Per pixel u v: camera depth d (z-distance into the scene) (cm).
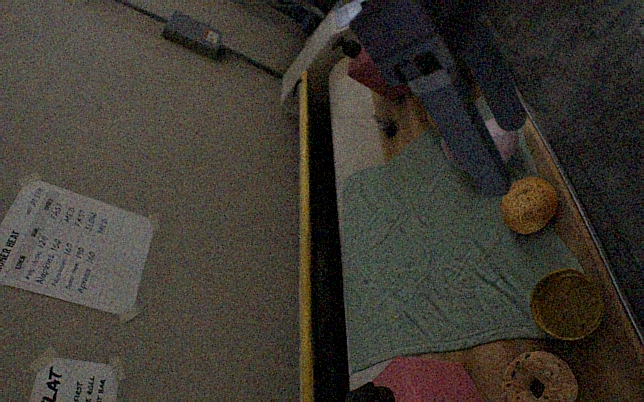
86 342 62.6
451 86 20.3
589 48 136.0
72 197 74.2
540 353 37.2
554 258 41.3
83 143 81.9
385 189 73.6
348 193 78.4
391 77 21.3
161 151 94.5
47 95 81.8
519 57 167.5
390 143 78.2
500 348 43.7
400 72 21.3
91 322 64.9
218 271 87.2
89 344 62.8
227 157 107.1
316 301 72.4
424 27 17.8
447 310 52.8
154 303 74.3
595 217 104.1
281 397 79.7
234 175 105.2
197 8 137.5
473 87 61.8
